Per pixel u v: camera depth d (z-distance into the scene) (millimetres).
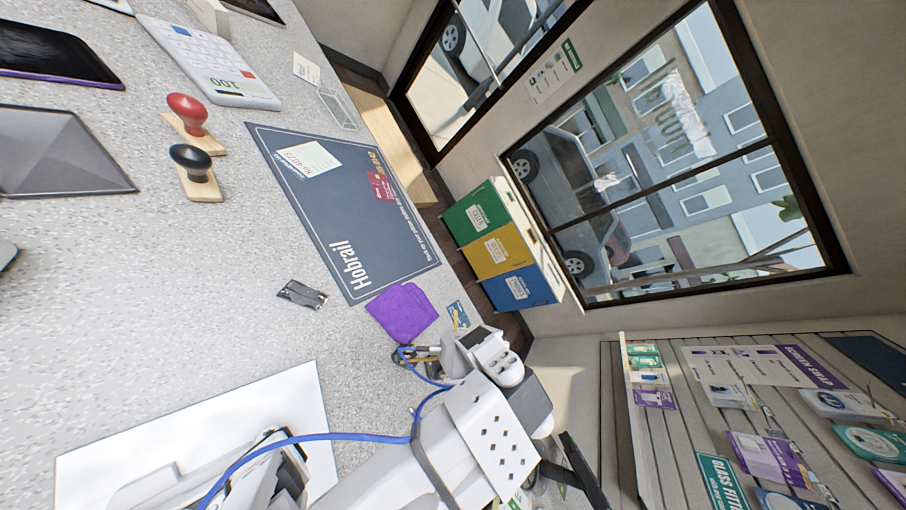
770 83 978
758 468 744
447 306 512
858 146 899
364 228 426
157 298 222
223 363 237
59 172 207
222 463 197
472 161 1904
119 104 254
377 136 1668
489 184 1571
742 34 972
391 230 473
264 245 303
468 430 96
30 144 202
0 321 166
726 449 847
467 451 99
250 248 291
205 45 330
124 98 258
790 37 889
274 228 319
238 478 153
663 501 806
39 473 157
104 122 240
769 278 1219
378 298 391
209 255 261
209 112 315
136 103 264
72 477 161
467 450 99
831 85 881
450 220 1917
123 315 205
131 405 191
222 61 338
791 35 886
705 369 1160
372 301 381
